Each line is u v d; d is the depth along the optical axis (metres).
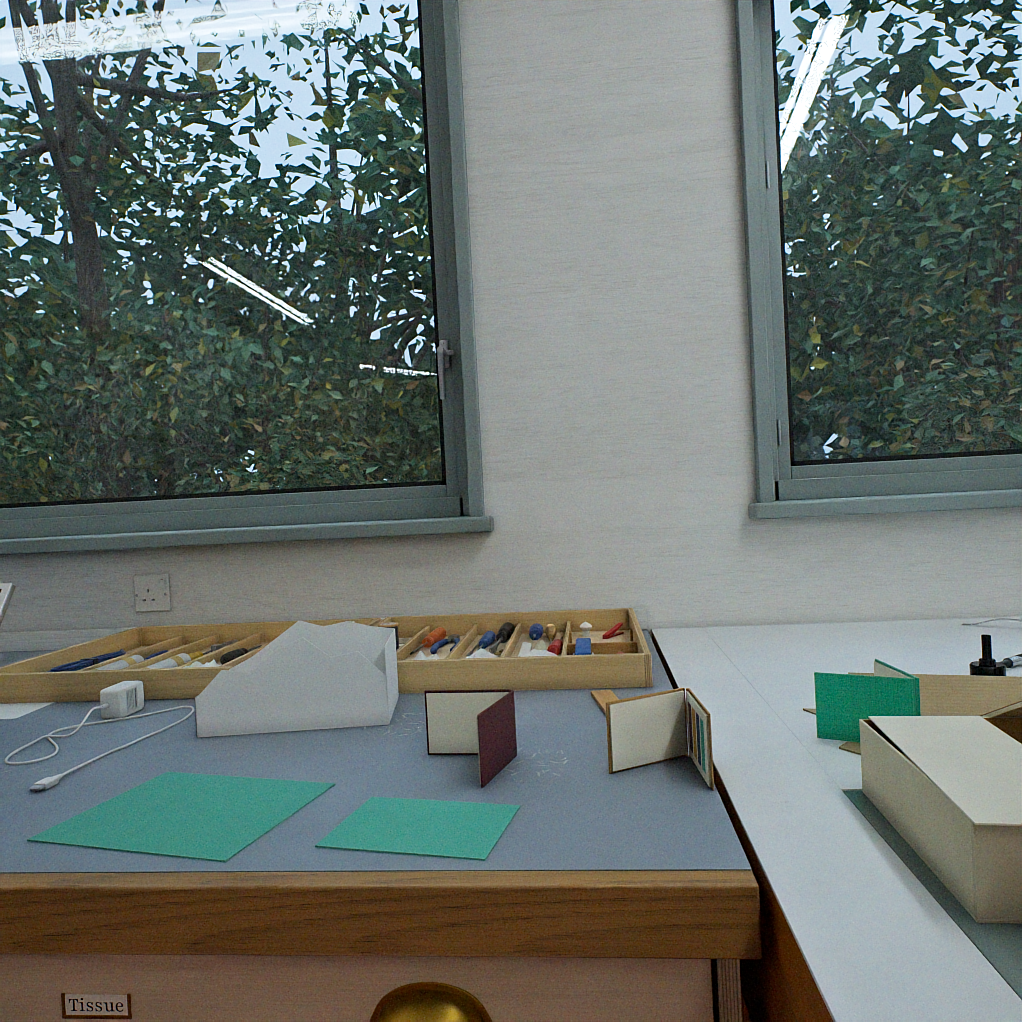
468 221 1.738
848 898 0.570
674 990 0.637
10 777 0.940
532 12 1.734
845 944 0.513
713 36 1.696
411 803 0.787
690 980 0.635
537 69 1.735
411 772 0.883
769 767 0.842
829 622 1.699
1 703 1.326
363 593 1.801
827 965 0.492
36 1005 0.693
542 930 0.612
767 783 0.797
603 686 1.220
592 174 1.729
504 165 1.747
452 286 1.886
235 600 1.832
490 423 1.763
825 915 0.549
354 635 1.230
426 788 0.831
